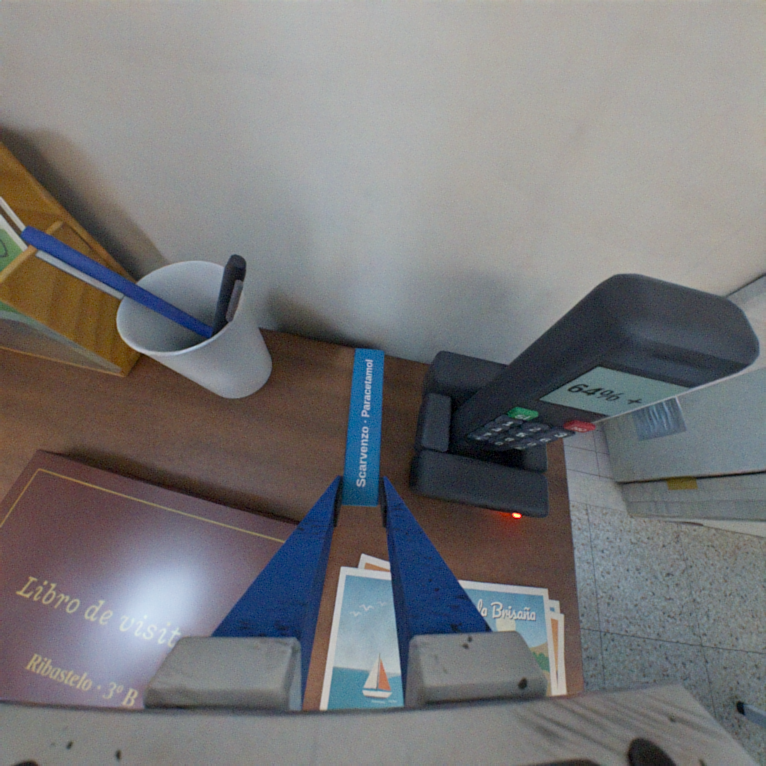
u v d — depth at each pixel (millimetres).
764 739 721
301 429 207
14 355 208
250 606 65
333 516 123
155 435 194
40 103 114
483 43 80
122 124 119
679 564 921
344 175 124
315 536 95
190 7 82
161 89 104
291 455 198
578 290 157
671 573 906
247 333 164
